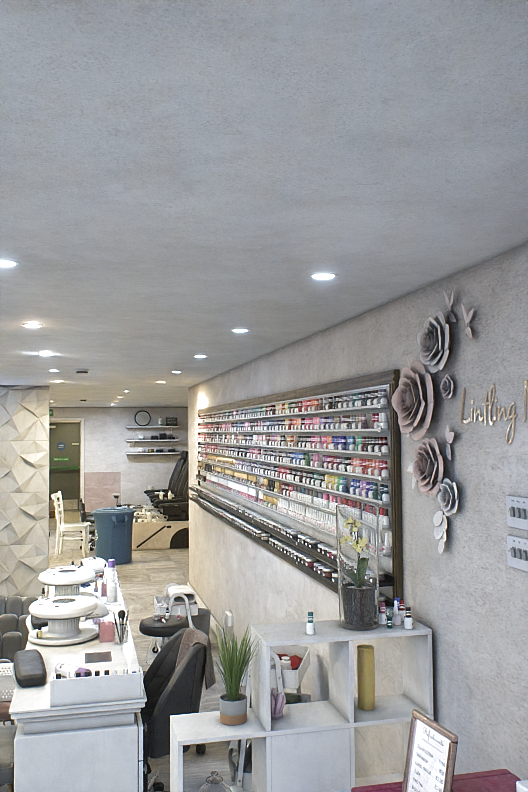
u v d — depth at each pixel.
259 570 5.175
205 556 7.456
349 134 1.293
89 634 3.866
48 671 3.349
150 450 14.714
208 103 1.166
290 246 2.073
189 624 5.928
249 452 5.317
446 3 0.898
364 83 1.104
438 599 2.570
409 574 2.798
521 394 2.086
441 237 1.990
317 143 1.332
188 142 1.322
